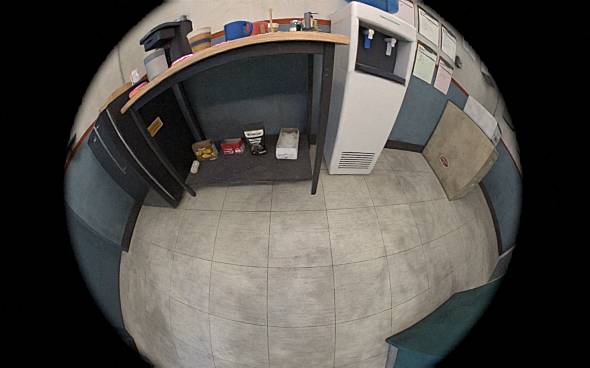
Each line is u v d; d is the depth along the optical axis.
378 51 0.323
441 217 0.648
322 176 0.895
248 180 0.710
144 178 0.472
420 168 0.937
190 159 0.903
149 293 0.382
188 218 0.733
